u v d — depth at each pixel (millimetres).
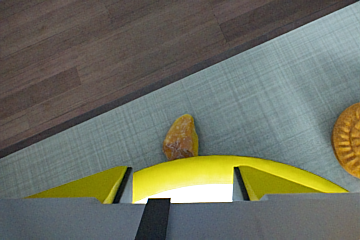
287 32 235
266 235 64
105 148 227
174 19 1085
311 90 223
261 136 218
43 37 1119
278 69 228
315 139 214
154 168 172
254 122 221
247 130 220
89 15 1122
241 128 221
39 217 66
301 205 76
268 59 231
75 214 68
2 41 1132
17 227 63
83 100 1048
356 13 233
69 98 1055
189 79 233
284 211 73
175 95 232
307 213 73
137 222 66
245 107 224
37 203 85
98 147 228
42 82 1079
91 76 1066
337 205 77
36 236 60
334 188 161
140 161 223
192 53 1049
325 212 73
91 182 114
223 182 169
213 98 228
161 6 1102
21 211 68
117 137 229
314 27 233
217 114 225
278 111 221
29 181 227
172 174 170
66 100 1054
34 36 1124
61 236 61
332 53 227
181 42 1062
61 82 1071
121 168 131
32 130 1041
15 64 1105
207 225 66
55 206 70
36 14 1145
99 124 232
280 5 1058
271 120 220
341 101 219
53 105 1055
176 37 1068
